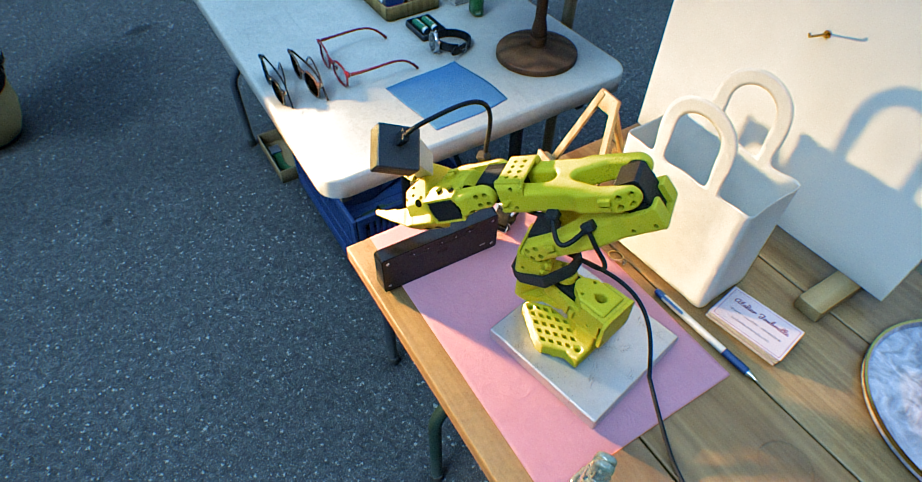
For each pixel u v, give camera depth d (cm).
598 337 57.6
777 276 71.7
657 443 57.5
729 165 55.8
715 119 54.8
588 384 59.6
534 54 103.0
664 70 81.5
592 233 51.2
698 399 60.7
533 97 97.8
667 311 68.2
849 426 58.7
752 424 58.9
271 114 97.5
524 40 105.9
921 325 66.0
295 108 95.8
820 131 65.4
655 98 85.0
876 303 69.0
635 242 72.7
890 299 69.4
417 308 68.2
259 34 112.3
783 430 58.4
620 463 56.2
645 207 48.1
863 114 60.7
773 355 62.6
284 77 95.8
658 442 57.6
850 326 66.8
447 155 92.3
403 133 51.2
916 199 59.4
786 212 73.3
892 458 56.5
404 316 67.8
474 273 71.7
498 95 98.0
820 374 62.7
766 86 58.6
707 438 57.9
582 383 59.6
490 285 70.4
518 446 57.0
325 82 100.9
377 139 52.1
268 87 99.9
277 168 186.6
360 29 107.2
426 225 60.0
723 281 66.3
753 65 69.4
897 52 55.8
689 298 68.5
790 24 63.7
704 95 77.3
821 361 63.7
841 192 66.0
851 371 62.9
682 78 79.3
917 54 54.4
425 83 100.5
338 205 150.2
